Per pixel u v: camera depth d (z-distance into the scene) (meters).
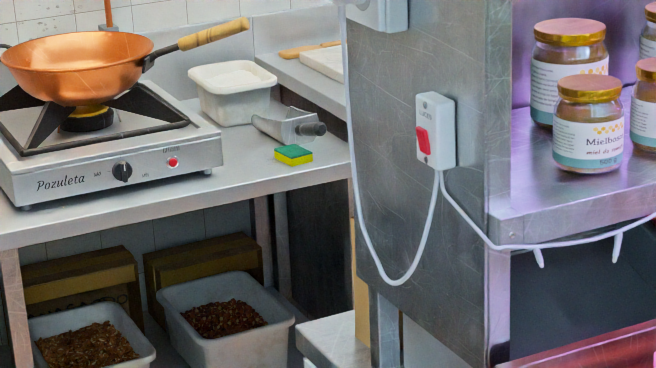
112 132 2.920
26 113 3.088
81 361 3.100
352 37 1.555
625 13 1.723
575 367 1.423
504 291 1.394
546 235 1.367
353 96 1.585
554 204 1.365
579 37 1.535
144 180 2.811
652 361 1.474
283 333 3.175
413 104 1.447
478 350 1.420
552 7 1.667
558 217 1.367
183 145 2.827
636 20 1.734
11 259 2.682
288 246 3.685
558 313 1.662
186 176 2.898
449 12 1.336
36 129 2.777
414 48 1.419
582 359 1.424
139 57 2.849
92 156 2.741
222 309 3.382
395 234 1.553
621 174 1.440
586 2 1.689
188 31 3.405
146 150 2.794
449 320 1.469
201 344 3.081
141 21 3.362
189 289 3.392
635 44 1.746
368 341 1.843
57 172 2.717
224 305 3.390
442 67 1.371
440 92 1.385
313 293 3.600
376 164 1.563
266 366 3.188
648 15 1.633
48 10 3.245
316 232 3.495
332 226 3.387
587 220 1.386
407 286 1.550
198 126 2.901
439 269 1.467
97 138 2.802
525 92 1.689
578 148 1.425
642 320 1.669
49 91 2.818
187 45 2.850
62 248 3.456
